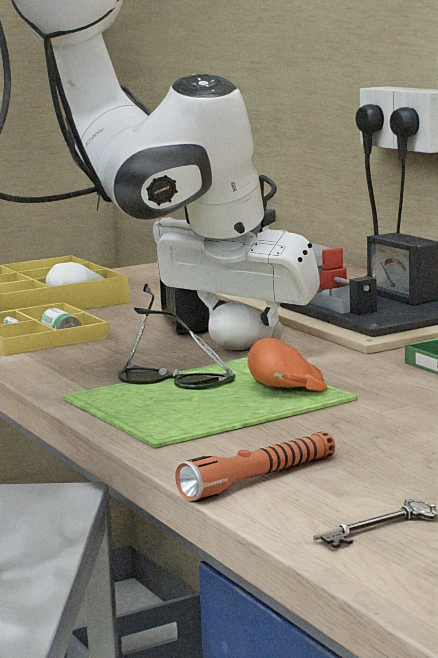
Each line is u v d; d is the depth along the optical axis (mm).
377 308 1750
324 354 1632
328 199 2209
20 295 1865
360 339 1647
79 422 1409
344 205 2171
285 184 2318
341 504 1156
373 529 1100
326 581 1007
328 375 1543
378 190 2083
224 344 1640
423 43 1934
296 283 1576
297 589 1034
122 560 3131
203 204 1534
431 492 1175
